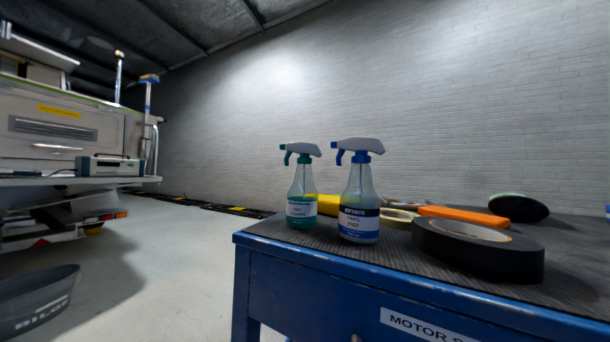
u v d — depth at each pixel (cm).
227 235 172.2
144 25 290.9
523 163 147.2
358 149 25.5
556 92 139.9
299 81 252.8
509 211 37.2
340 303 18.6
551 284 15.2
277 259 22.6
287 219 29.7
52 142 95.0
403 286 15.8
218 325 71.6
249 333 25.7
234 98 316.0
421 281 15.5
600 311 12.2
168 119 423.1
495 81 156.6
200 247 143.8
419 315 15.3
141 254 129.4
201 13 262.3
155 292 89.8
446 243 18.4
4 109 82.1
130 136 127.4
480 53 161.9
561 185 137.3
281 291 22.1
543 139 142.4
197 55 362.9
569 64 137.2
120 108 121.6
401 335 15.9
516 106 150.1
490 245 16.1
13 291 73.8
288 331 21.5
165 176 421.7
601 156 128.9
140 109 497.8
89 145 107.8
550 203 139.6
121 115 121.2
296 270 21.2
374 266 17.9
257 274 24.0
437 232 19.5
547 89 142.2
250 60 300.1
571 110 136.1
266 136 278.5
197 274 106.3
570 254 21.4
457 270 17.1
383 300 16.7
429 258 19.4
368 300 17.3
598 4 131.6
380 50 202.6
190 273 107.2
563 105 138.0
